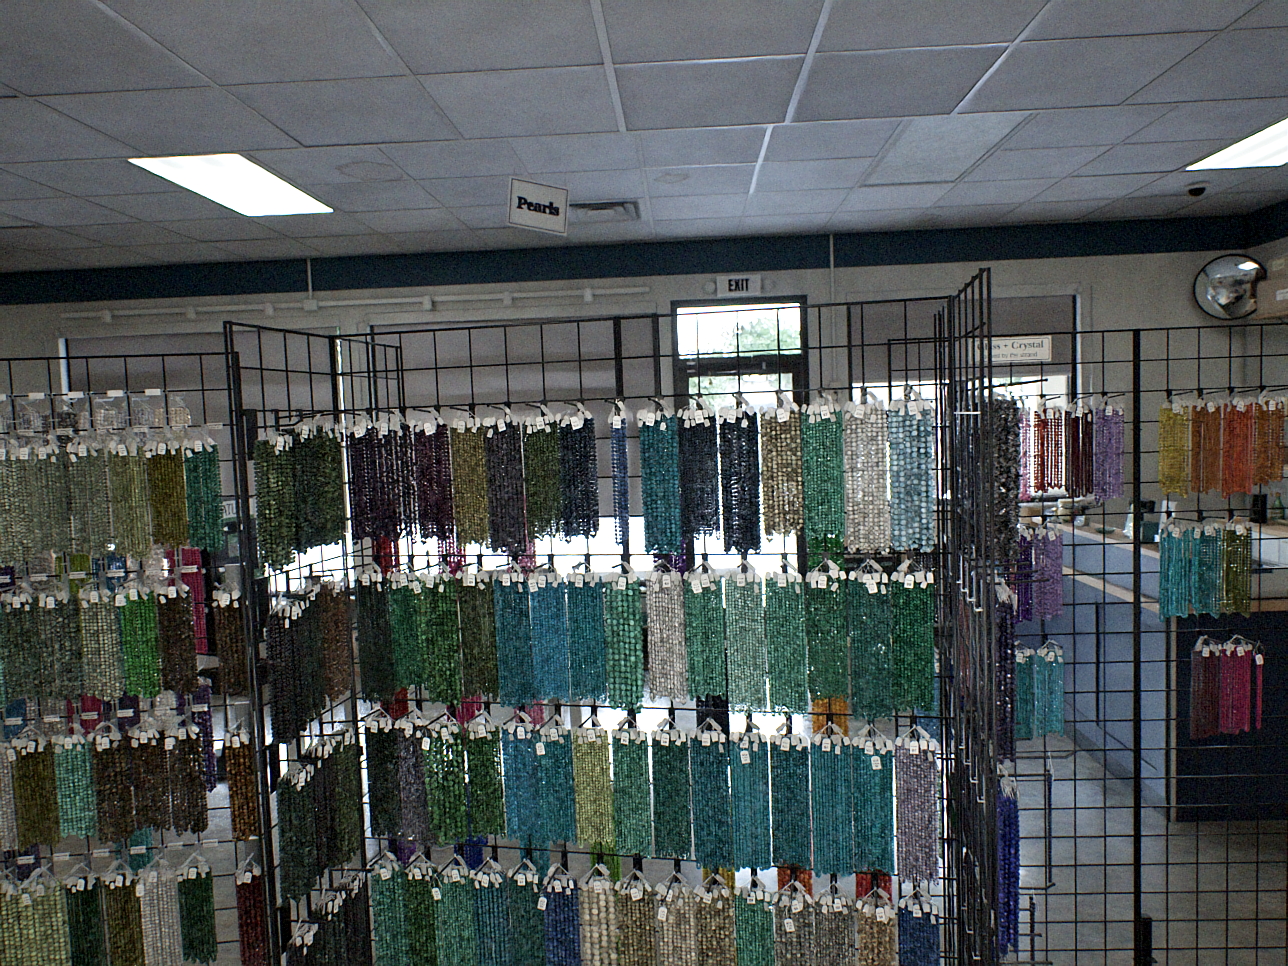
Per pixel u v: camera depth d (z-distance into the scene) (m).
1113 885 3.151
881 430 1.536
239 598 1.852
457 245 6.327
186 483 1.839
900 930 1.603
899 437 1.531
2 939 1.842
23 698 1.881
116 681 1.835
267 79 2.712
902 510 1.538
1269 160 4.896
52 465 1.795
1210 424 2.140
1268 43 2.732
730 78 2.845
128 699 1.900
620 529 1.668
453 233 5.927
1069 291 6.383
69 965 1.872
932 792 1.572
